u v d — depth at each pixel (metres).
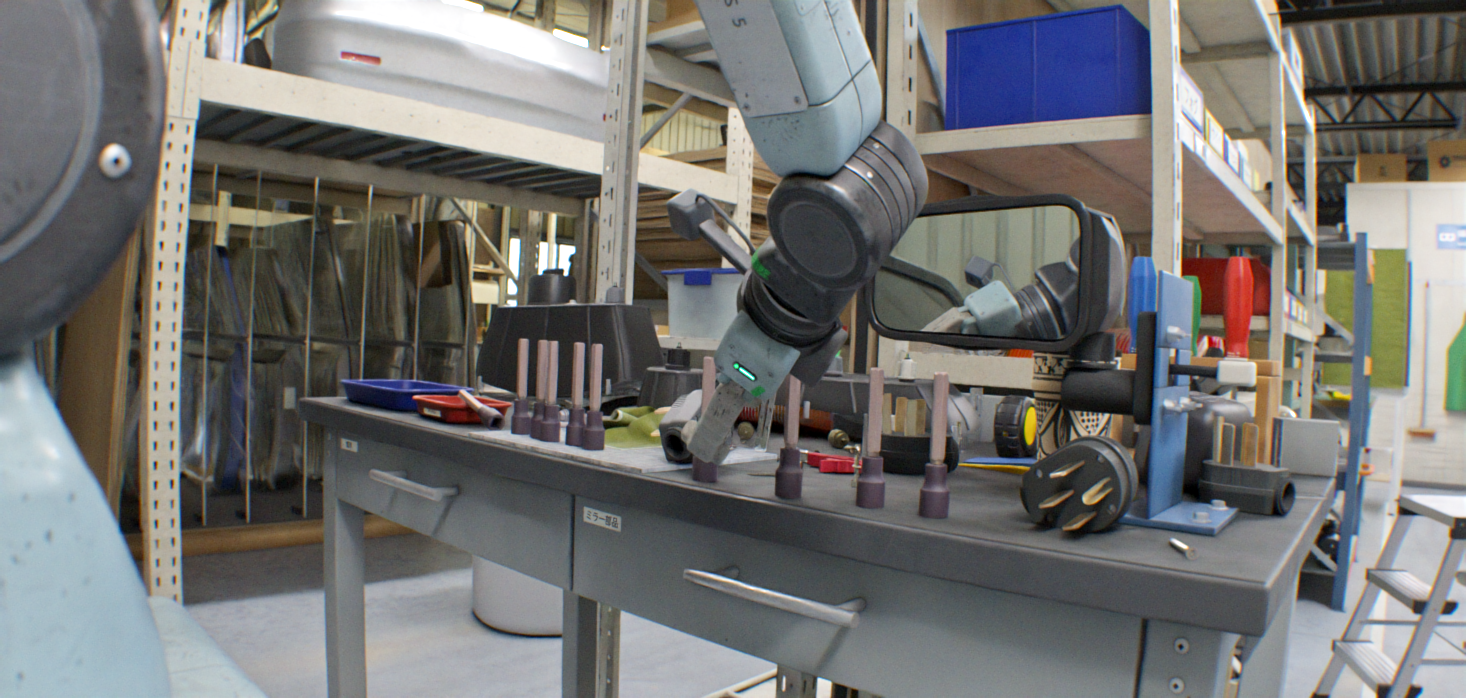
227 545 3.506
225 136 3.167
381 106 2.611
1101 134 1.184
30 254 0.167
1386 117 9.542
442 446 1.022
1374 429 6.957
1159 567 0.507
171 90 2.117
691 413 0.844
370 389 1.242
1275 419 0.786
